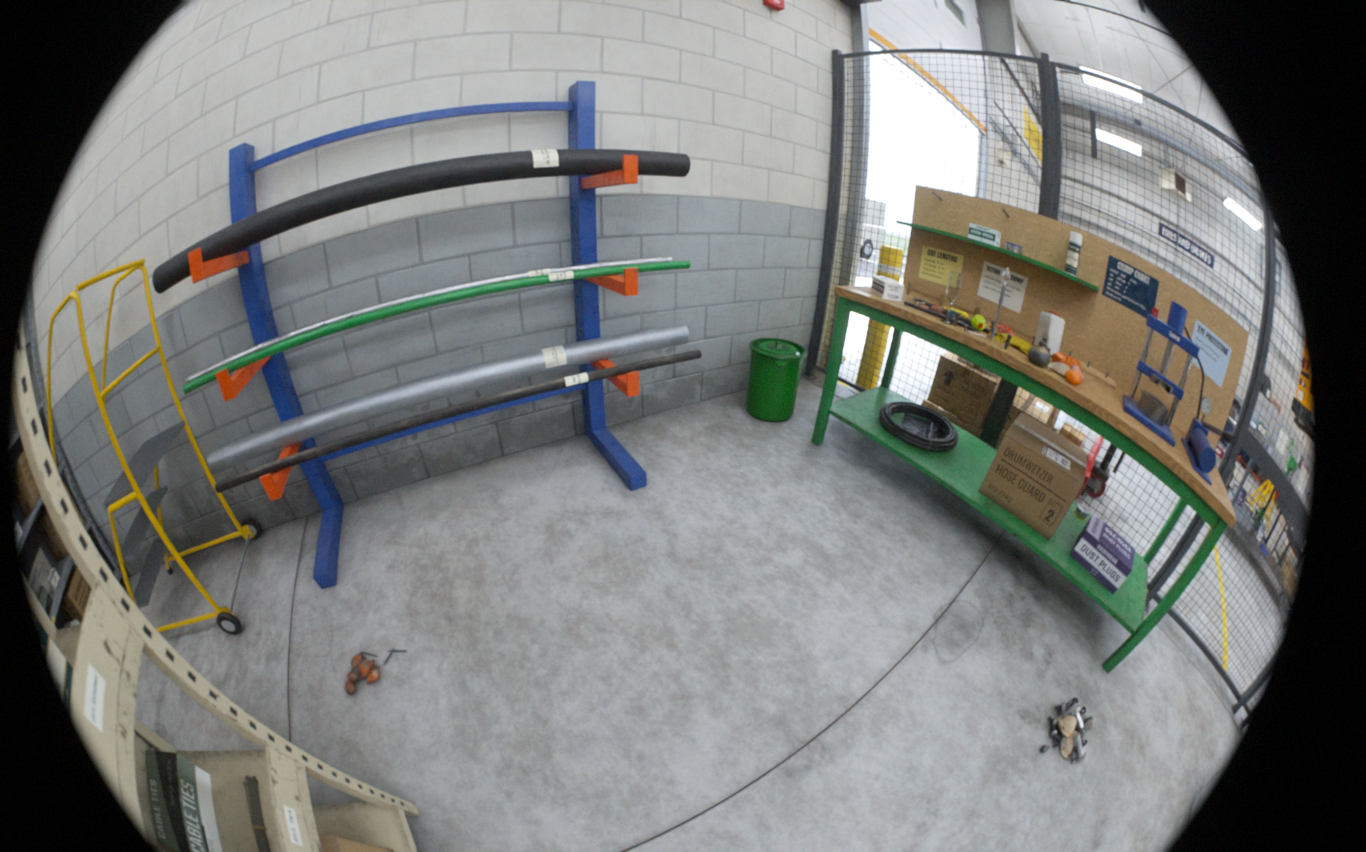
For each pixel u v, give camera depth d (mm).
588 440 2161
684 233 1923
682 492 1814
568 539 1560
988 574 1312
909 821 607
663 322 2130
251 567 1195
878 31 1566
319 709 796
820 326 2691
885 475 1913
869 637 1159
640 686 1057
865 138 1818
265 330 1025
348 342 1354
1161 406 636
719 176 1836
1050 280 1214
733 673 1092
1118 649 716
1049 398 991
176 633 728
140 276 528
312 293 1169
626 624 1244
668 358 1723
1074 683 773
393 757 750
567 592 1345
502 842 614
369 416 1324
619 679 1075
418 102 1011
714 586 1380
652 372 2255
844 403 2086
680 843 657
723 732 930
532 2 940
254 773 270
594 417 2056
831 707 966
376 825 492
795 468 1968
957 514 1639
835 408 2033
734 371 2569
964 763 706
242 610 996
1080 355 1180
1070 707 702
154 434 831
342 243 1151
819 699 993
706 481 1881
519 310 1713
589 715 970
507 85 1148
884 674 1033
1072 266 1025
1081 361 1169
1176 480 528
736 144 1774
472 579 1360
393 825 510
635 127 1507
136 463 606
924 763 748
